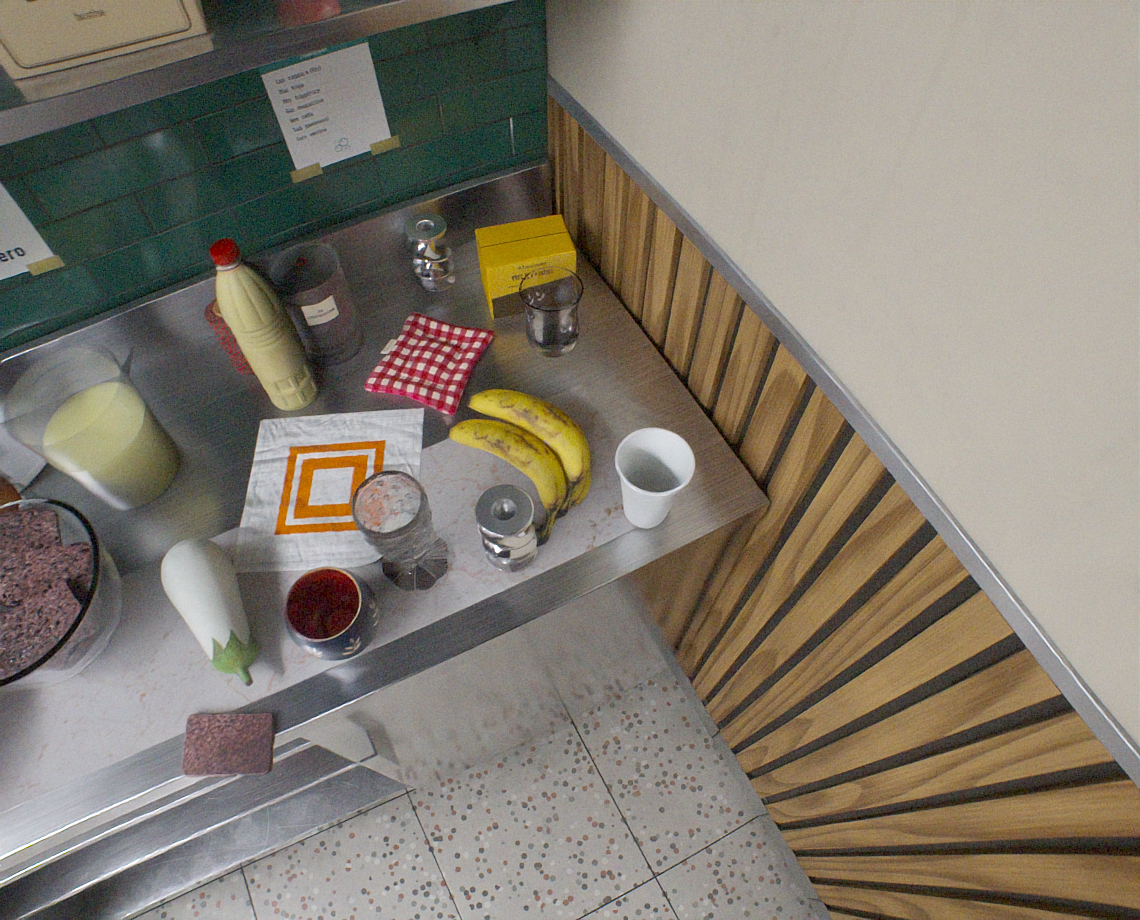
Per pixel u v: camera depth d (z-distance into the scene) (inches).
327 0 21.72
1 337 31.67
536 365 36.10
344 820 55.41
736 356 30.26
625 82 29.17
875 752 32.23
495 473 32.64
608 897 52.46
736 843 54.63
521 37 33.02
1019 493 18.66
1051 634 19.32
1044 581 18.89
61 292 31.55
